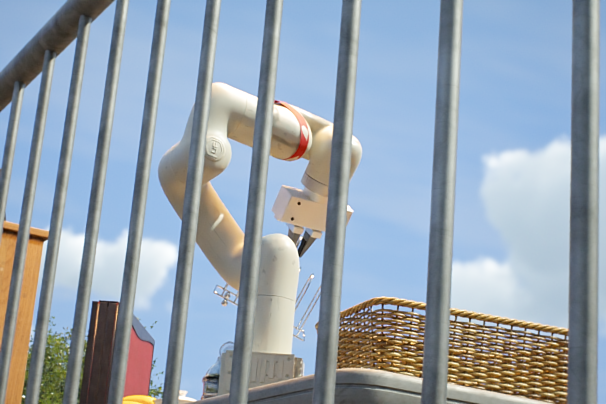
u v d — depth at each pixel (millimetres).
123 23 1333
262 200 946
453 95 746
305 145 2103
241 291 924
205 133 1074
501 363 1826
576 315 601
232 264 2109
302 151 2106
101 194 1276
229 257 2123
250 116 2065
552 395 1848
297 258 2047
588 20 646
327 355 804
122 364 1116
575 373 593
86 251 1255
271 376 1926
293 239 2195
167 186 2107
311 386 1647
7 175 1609
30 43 1574
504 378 1823
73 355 1223
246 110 2062
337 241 827
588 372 591
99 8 1430
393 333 1768
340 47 871
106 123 1296
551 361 1860
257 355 1939
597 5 651
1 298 3425
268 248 2029
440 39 760
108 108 1301
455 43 756
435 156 737
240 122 2061
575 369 593
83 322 1234
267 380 1926
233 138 2087
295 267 2039
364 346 1797
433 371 696
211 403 1883
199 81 1087
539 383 1844
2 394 1421
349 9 877
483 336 1819
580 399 587
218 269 2133
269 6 994
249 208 944
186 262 1037
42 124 1520
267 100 969
